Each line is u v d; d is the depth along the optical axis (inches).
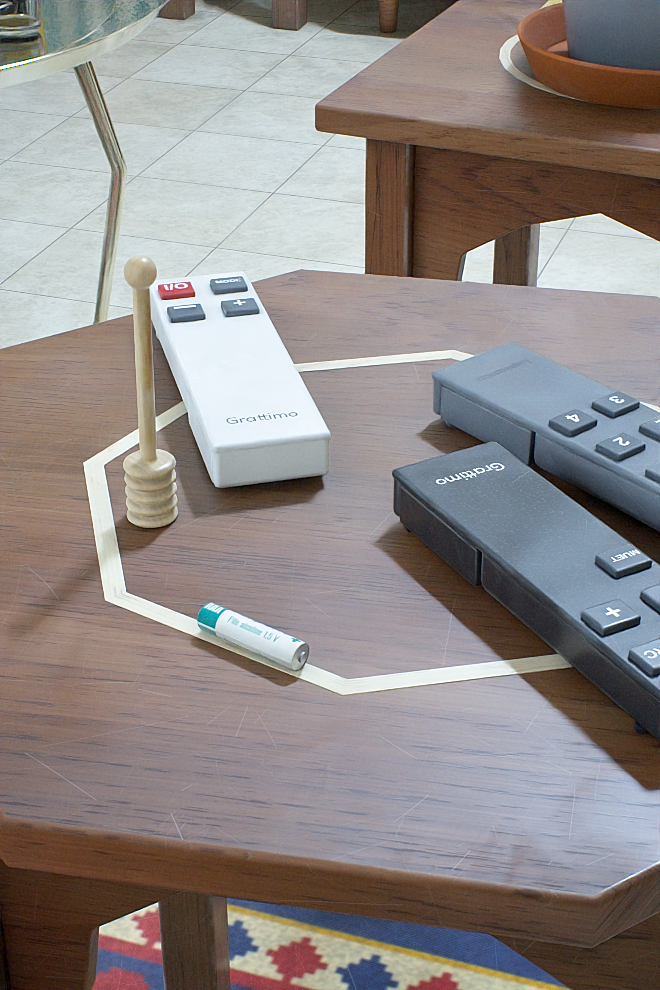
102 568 26.28
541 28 51.79
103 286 67.89
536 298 34.66
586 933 20.45
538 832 21.22
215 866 21.09
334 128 48.46
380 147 49.41
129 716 23.21
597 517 27.51
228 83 109.40
